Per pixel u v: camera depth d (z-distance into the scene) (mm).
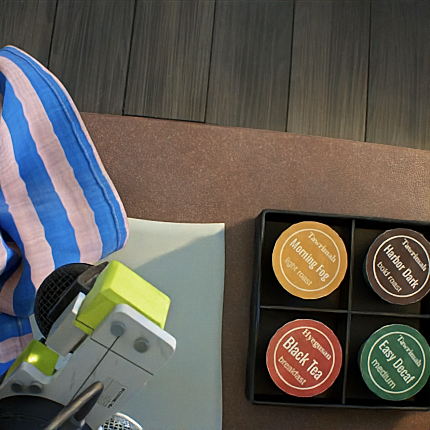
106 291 304
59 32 1504
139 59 1501
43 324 395
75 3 1507
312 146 585
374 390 528
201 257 579
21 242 538
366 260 533
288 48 1503
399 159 584
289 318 576
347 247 559
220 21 1506
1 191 580
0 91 573
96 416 330
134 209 582
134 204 582
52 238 543
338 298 576
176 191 583
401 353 530
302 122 1496
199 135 585
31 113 575
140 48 1503
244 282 579
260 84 1499
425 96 1499
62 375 321
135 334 305
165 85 1499
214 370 575
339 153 584
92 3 1507
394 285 532
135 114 1496
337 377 563
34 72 581
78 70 1500
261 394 573
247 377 565
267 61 1502
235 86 1499
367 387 573
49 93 581
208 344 576
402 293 532
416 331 531
